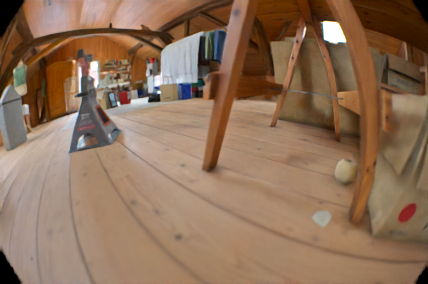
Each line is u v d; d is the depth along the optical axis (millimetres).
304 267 148
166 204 301
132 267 149
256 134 751
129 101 3011
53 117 2815
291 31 2363
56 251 105
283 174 406
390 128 115
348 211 231
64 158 468
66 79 2886
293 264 159
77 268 103
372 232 151
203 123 971
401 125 125
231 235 230
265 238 217
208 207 298
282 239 210
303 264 154
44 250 86
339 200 271
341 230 192
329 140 669
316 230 211
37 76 1985
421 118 65
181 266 169
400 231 91
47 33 1074
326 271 127
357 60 133
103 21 2729
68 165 414
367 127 155
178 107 1779
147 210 277
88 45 3370
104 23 2885
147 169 436
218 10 2417
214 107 338
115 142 668
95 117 599
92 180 351
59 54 2482
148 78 4610
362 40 111
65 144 650
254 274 155
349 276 98
